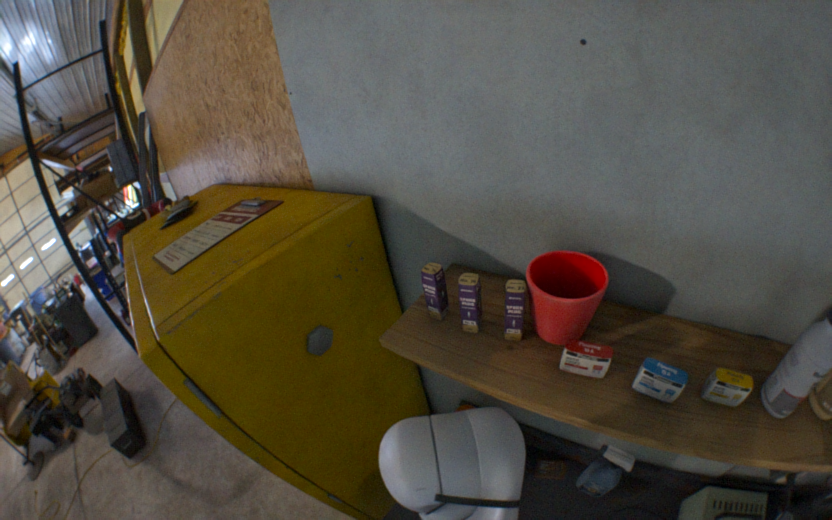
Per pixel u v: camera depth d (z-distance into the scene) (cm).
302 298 50.8
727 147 21.7
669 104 24.2
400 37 38.9
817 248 16.0
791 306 21.1
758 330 26.3
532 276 38.7
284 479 51.8
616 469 48.3
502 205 45.7
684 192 28.0
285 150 72.3
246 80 66.8
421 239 60.4
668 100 24.1
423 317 47.0
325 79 51.8
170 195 331.1
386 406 79.5
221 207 78.3
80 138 193.2
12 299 324.4
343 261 57.3
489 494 15.9
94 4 118.8
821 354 10.9
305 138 64.8
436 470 16.0
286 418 51.2
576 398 30.3
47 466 91.6
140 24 134.1
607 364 29.8
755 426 17.1
